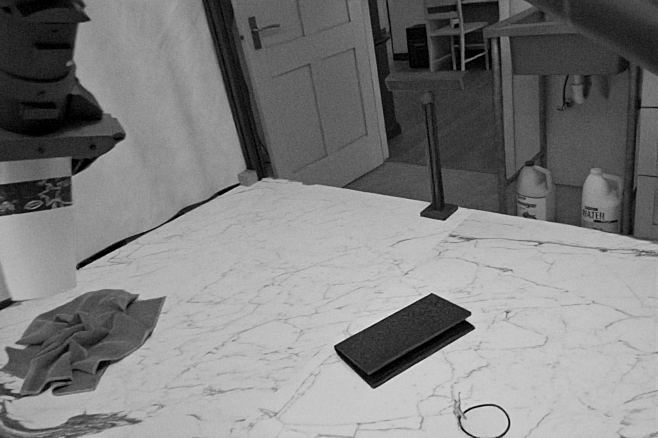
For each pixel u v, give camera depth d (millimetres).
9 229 442
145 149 1344
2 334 1048
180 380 835
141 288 1115
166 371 860
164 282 1120
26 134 422
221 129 1493
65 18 370
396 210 1232
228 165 1535
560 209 2610
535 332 792
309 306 949
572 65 2072
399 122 4343
